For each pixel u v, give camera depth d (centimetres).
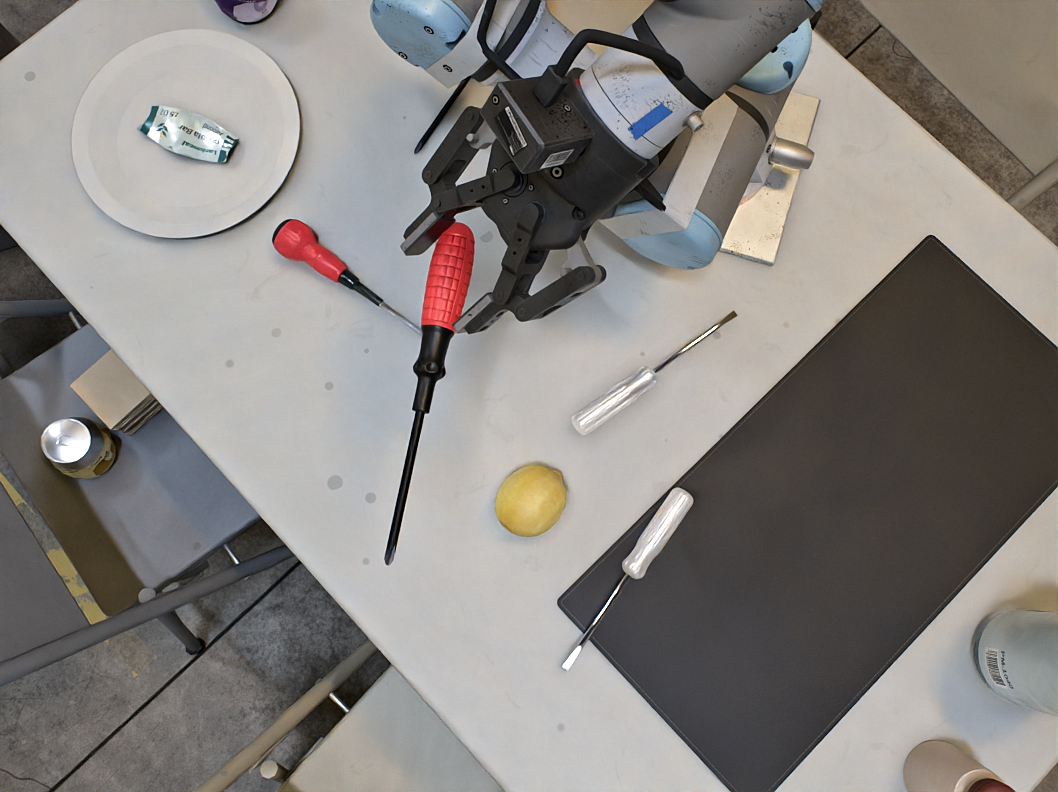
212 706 148.8
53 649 86.6
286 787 105.2
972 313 85.6
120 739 147.7
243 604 152.1
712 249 68.2
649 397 84.2
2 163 88.5
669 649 79.2
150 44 89.6
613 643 79.3
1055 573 81.2
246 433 83.3
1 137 89.1
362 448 83.1
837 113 90.2
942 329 85.3
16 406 114.1
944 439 83.1
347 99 90.1
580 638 79.8
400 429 83.4
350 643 150.9
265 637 151.0
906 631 79.7
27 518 154.8
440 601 80.3
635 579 80.4
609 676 79.1
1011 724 78.5
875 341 85.0
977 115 103.8
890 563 80.8
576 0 92.5
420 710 107.0
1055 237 166.2
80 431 106.8
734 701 78.4
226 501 111.8
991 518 81.7
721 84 47.0
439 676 79.0
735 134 67.7
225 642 150.8
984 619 80.3
